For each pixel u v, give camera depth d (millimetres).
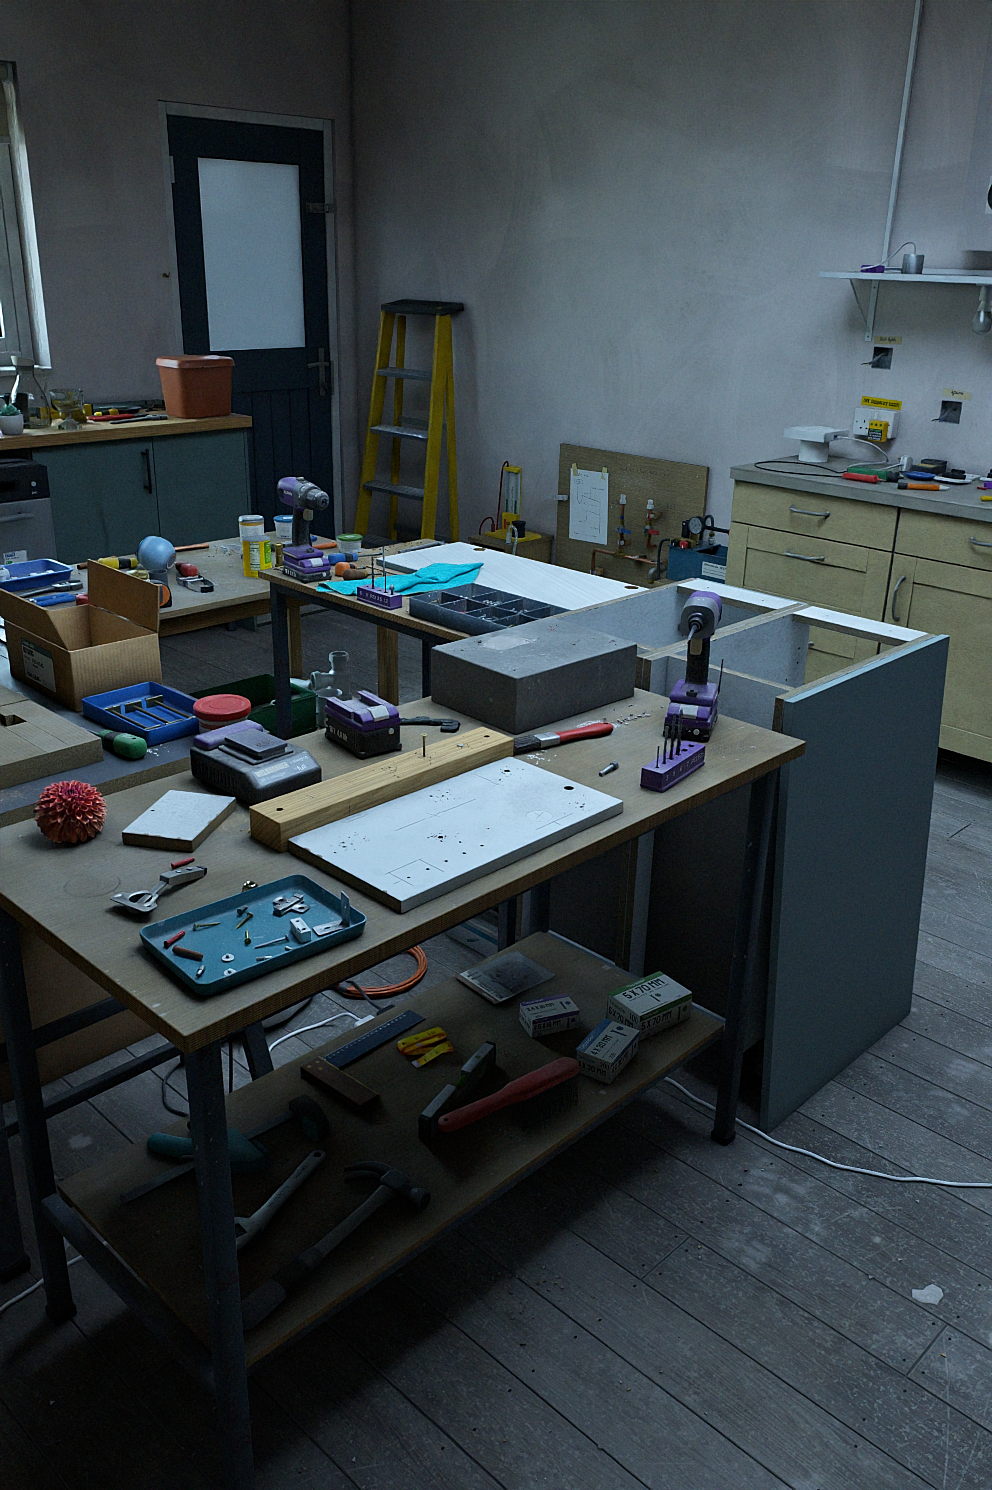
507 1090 1925
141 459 4673
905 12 3791
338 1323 1914
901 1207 2179
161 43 4857
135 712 2124
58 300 4852
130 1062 2095
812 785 2164
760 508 4050
